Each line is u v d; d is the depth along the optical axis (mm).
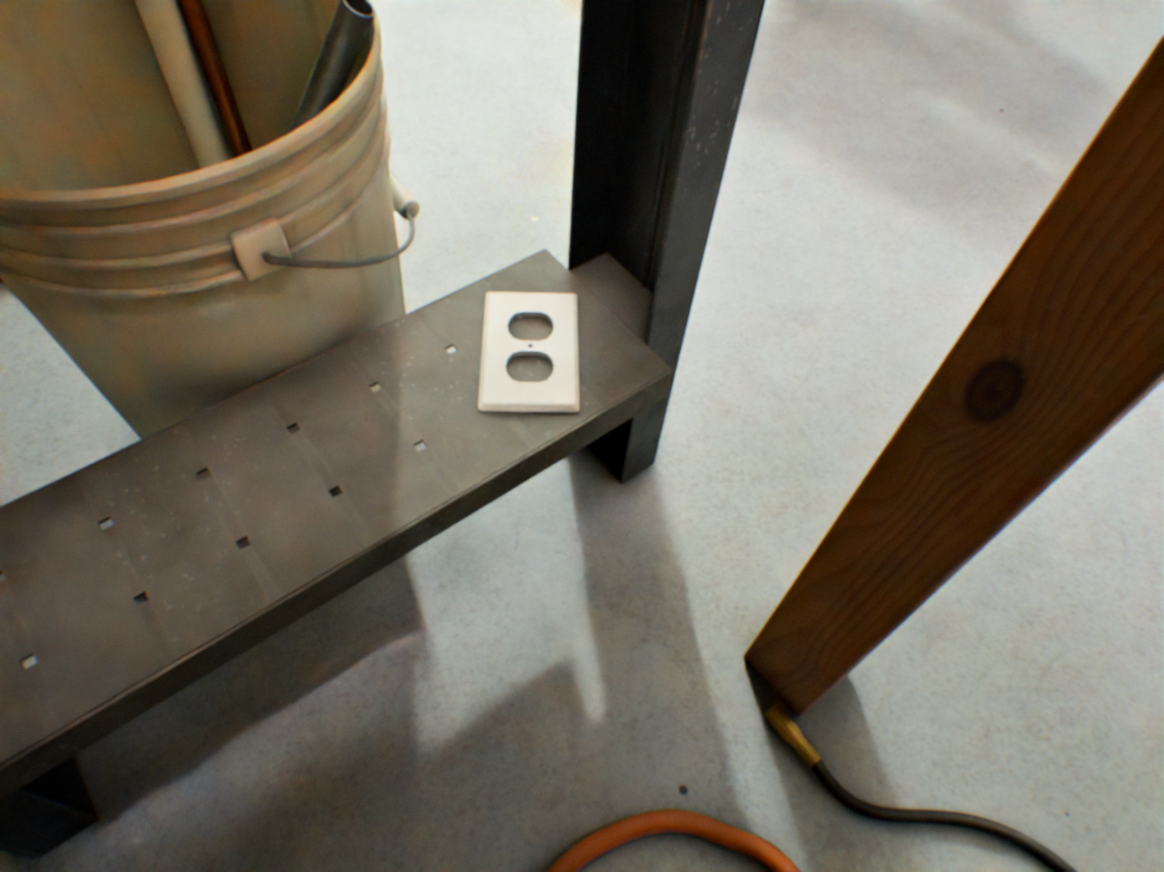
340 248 514
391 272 605
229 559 462
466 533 701
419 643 642
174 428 514
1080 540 724
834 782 581
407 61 1137
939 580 402
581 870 553
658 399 578
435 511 487
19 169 570
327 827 561
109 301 460
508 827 566
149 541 467
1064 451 305
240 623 440
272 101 650
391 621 651
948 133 1090
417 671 628
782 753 604
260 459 503
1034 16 1294
